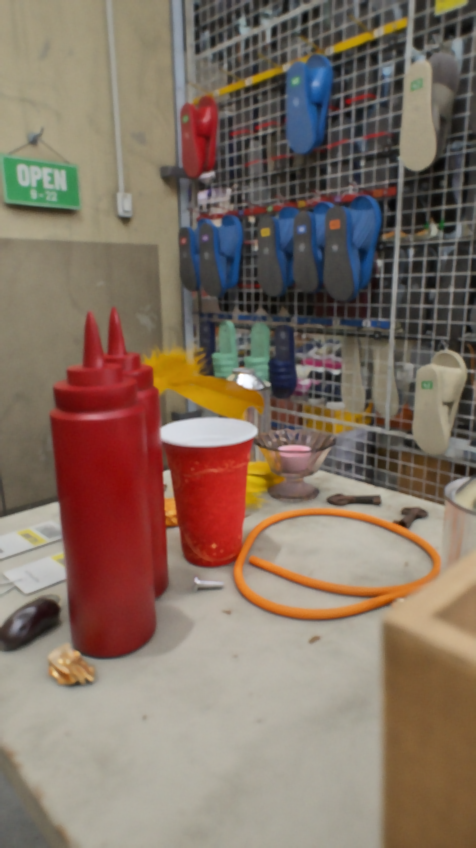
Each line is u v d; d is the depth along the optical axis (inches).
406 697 5.20
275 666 13.56
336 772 10.68
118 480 12.91
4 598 16.70
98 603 13.50
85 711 12.27
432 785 5.17
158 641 14.57
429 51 71.10
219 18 91.01
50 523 21.65
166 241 102.05
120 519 13.14
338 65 77.34
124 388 12.76
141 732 11.67
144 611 14.13
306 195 85.33
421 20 73.00
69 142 87.20
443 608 5.43
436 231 173.75
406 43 70.22
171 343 106.61
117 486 12.93
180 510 17.99
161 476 15.98
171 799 10.18
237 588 17.00
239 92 91.15
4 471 88.89
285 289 83.37
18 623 14.36
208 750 11.20
